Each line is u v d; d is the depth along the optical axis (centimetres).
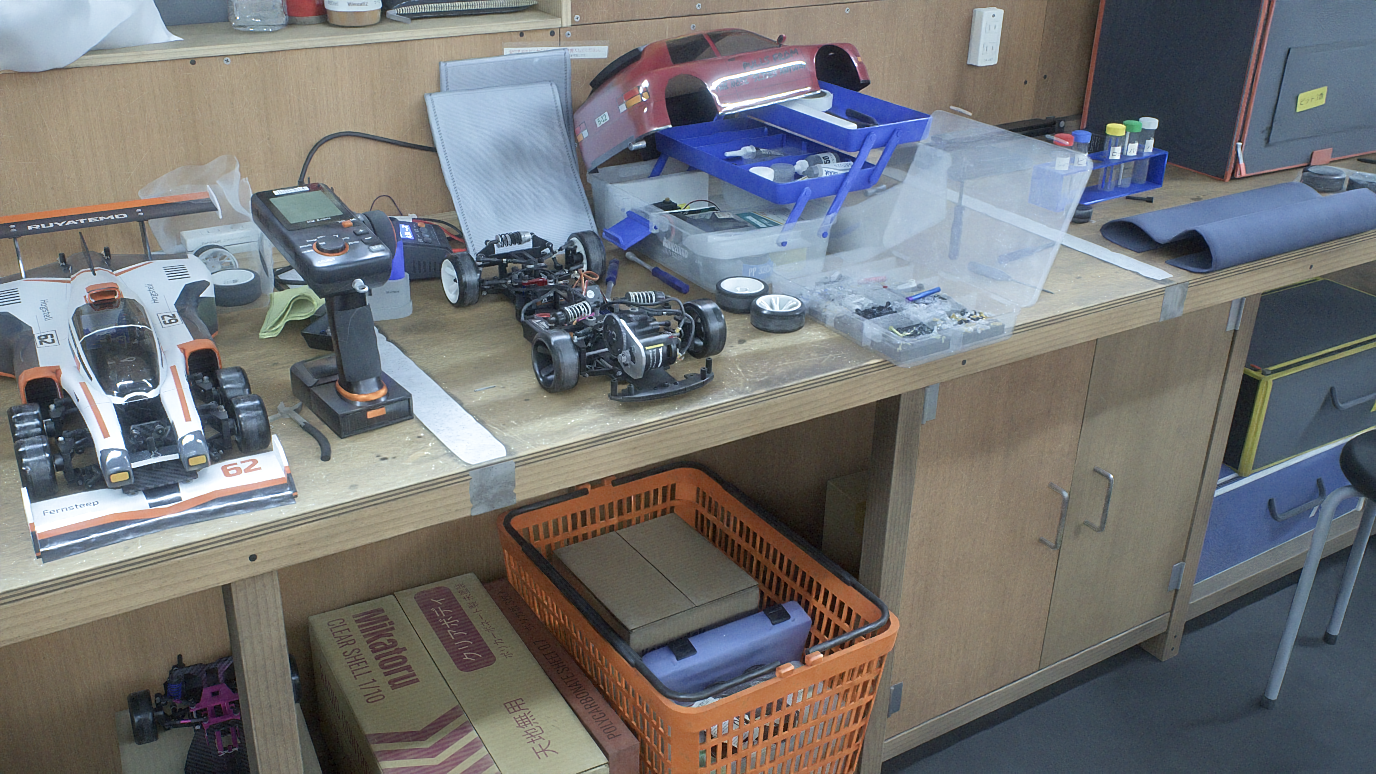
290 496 110.8
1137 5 214.6
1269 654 219.3
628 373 131.2
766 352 141.4
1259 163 208.4
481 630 170.5
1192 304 168.5
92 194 148.7
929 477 165.2
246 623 110.7
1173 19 209.0
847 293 154.4
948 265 168.3
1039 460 176.7
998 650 189.0
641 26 179.2
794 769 175.0
